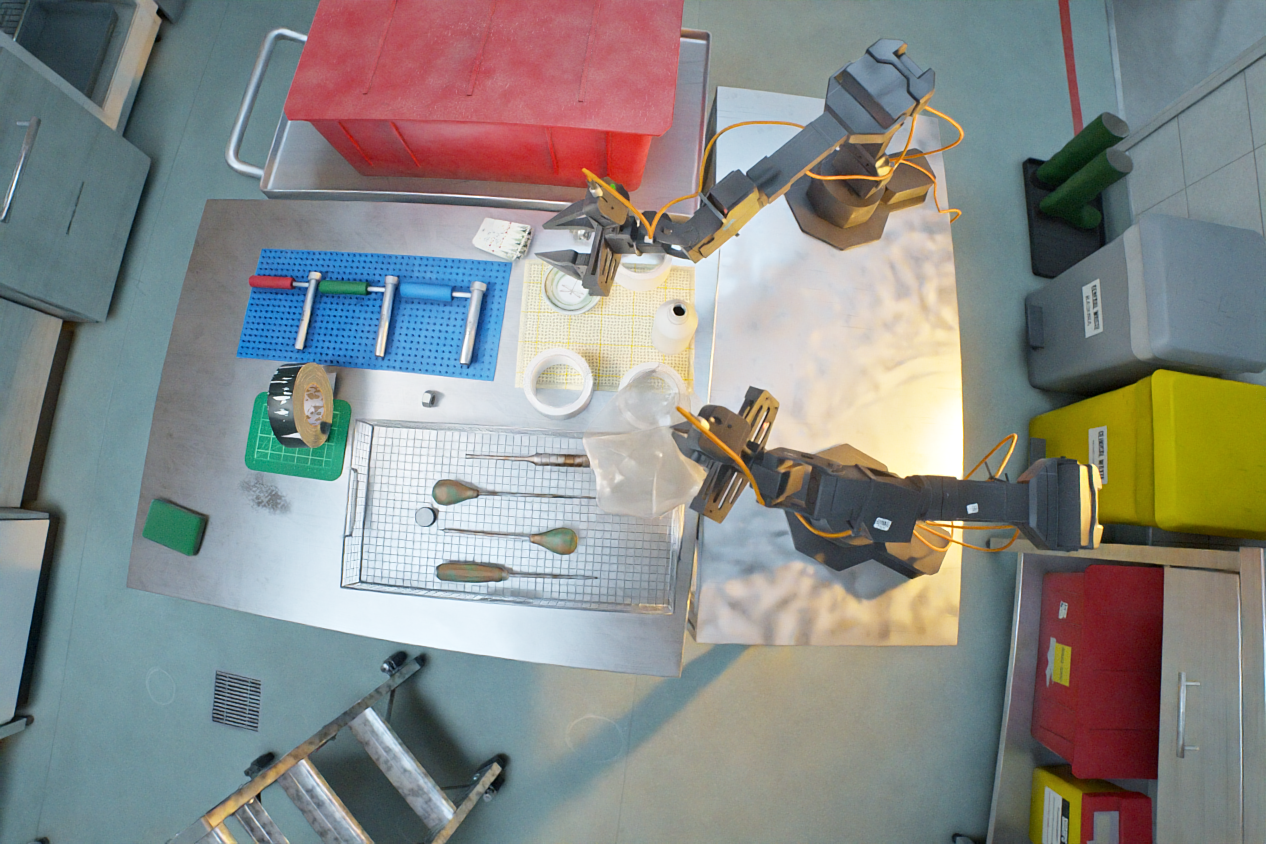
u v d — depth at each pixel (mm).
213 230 938
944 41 2053
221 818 966
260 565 863
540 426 897
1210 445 1230
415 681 1717
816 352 1012
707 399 905
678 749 1698
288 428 775
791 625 949
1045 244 1929
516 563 869
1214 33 2091
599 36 788
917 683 1727
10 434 1613
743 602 954
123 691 1690
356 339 910
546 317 916
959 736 1703
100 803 1638
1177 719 957
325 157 979
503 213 943
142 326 1860
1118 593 1371
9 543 1536
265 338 909
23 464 1665
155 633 1719
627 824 1664
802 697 1721
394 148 866
